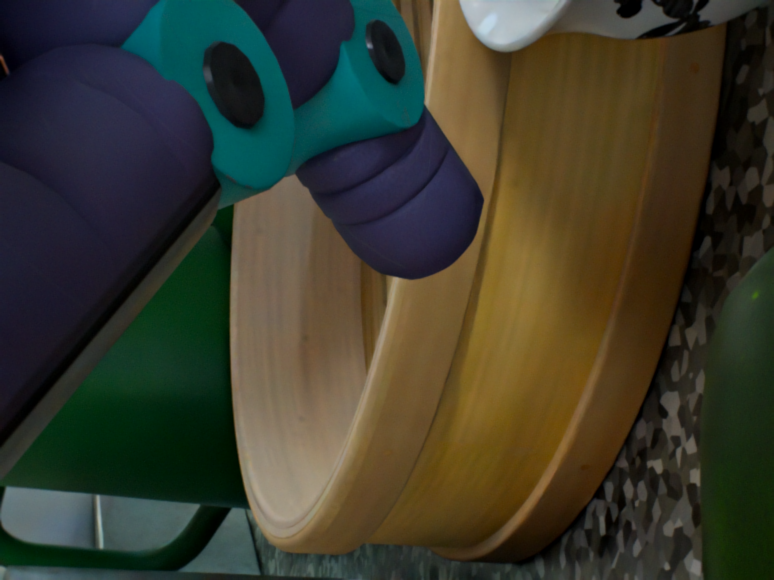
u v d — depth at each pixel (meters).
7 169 0.081
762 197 0.297
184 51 0.097
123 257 0.085
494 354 0.328
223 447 0.591
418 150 0.146
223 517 0.679
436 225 0.149
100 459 0.587
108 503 0.782
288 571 0.687
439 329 0.317
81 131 0.086
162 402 0.579
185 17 0.098
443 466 0.350
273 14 0.131
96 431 0.579
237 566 0.746
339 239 0.542
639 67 0.316
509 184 0.312
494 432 0.342
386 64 0.142
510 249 0.317
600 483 0.356
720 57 0.317
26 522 0.770
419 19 0.495
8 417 0.075
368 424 0.331
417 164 0.146
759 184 0.299
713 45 0.317
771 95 0.298
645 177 0.317
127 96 0.091
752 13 0.309
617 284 0.325
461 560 0.410
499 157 0.310
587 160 0.315
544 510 0.363
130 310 0.087
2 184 0.080
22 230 0.078
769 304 0.208
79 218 0.082
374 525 0.365
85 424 0.577
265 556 0.741
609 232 0.320
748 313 0.211
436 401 0.328
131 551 0.690
